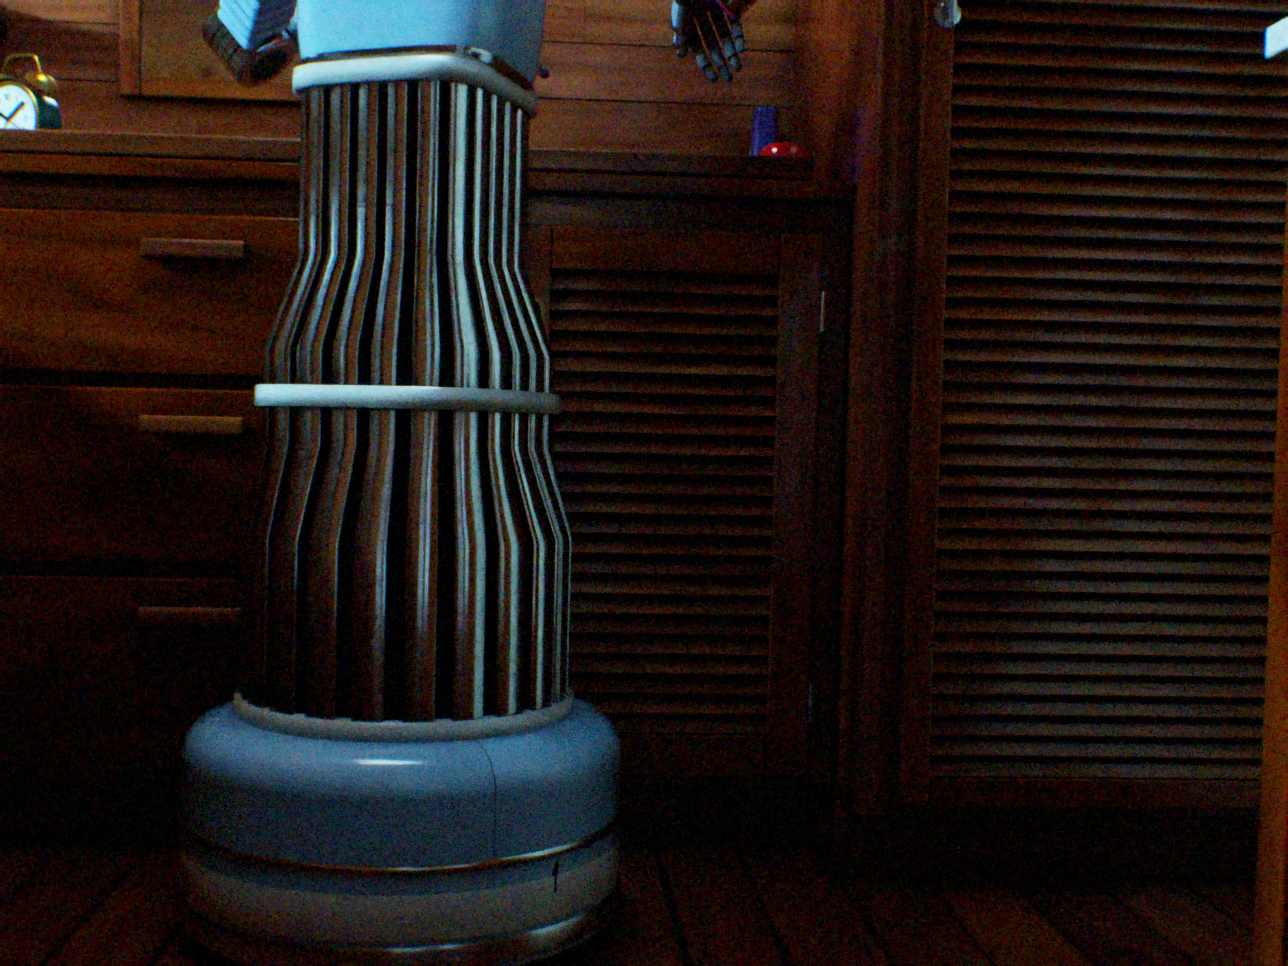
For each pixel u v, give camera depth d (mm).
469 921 1398
